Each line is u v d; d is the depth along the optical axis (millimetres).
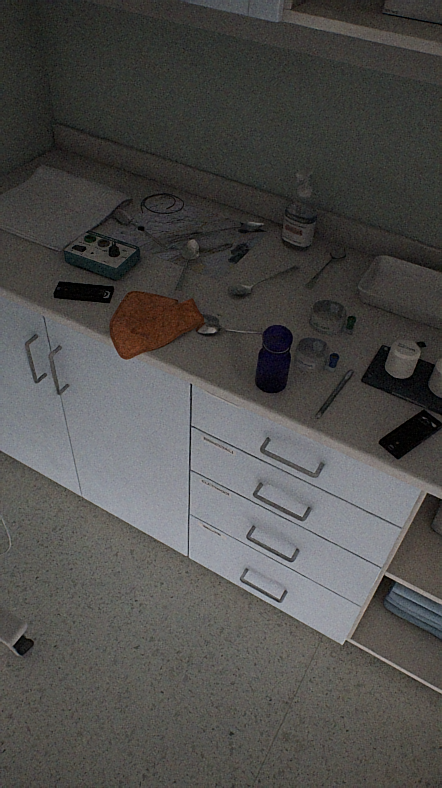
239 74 1413
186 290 1376
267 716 1599
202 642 1724
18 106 1656
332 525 1308
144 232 1510
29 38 1597
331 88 1326
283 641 1737
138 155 1689
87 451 1695
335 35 1255
